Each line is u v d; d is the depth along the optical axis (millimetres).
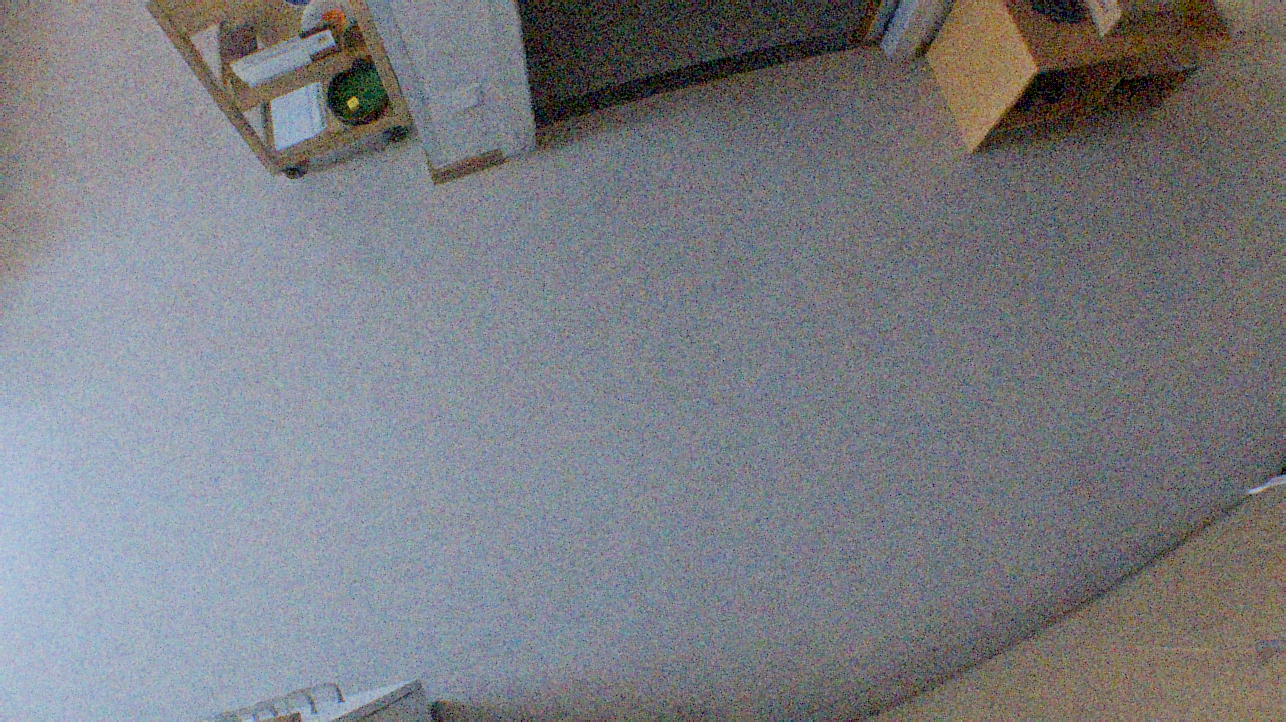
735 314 1983
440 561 1852
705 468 1903
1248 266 2043
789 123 2099
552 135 2083
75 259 2012
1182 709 908
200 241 2020
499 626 1822
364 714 1266
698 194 2050
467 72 1668
